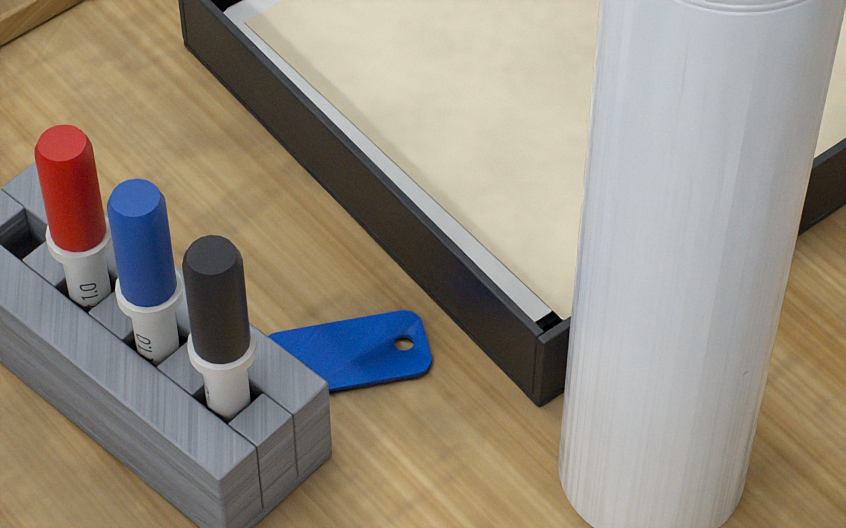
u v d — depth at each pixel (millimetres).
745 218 475
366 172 622
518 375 606
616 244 493
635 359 518
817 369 614
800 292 630
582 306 525
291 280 633
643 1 434
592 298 516
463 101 654
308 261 638
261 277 634
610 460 554
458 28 673
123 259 544
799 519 584
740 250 483
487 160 640
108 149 664
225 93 678
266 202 651
